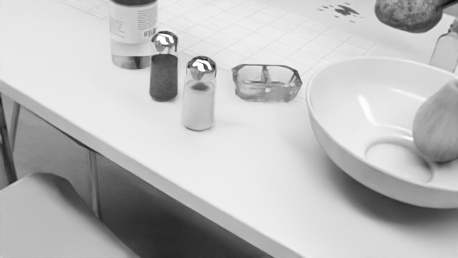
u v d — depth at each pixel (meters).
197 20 0.813
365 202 0.493
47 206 0.813
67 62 0.667
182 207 1.483
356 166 0.430
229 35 0.778
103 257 0.756
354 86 0.585
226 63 0.701
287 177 0.514
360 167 0.426
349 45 0.793
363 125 0.567
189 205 0.496
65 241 0.768
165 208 1.472
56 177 0.871
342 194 0.500
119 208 1.454
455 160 0.526
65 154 1.628
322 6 0.923
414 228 0.468
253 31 0.798
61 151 1.639
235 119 0.592
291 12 0.886
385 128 0.571
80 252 0.757
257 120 0.594
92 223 0.812
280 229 0.453
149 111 0.589
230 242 1.388
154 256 1.322
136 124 0.565
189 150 0.536
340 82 0.574
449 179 0.503
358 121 0.567
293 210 0.475
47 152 1.628
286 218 0.466
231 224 0.470
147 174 0.515
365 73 0.588
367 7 0.949
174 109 0.597
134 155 0.520
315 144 0.566
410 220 0.477
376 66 0.589
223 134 0.565
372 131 0.565
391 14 0.596
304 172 0.523
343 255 0.434
